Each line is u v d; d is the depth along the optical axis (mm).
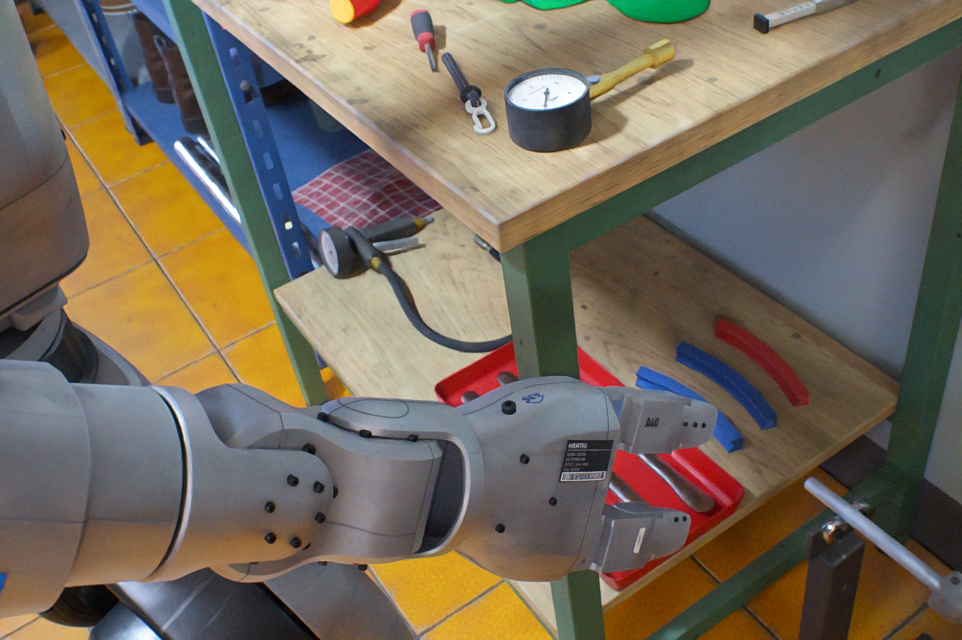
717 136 625
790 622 1159
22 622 1302
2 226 364
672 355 1166
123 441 276
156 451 282
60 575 262
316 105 2033
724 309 1214
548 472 401
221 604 442
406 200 1721
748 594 1034
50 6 2658
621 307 1242
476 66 703
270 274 1351
